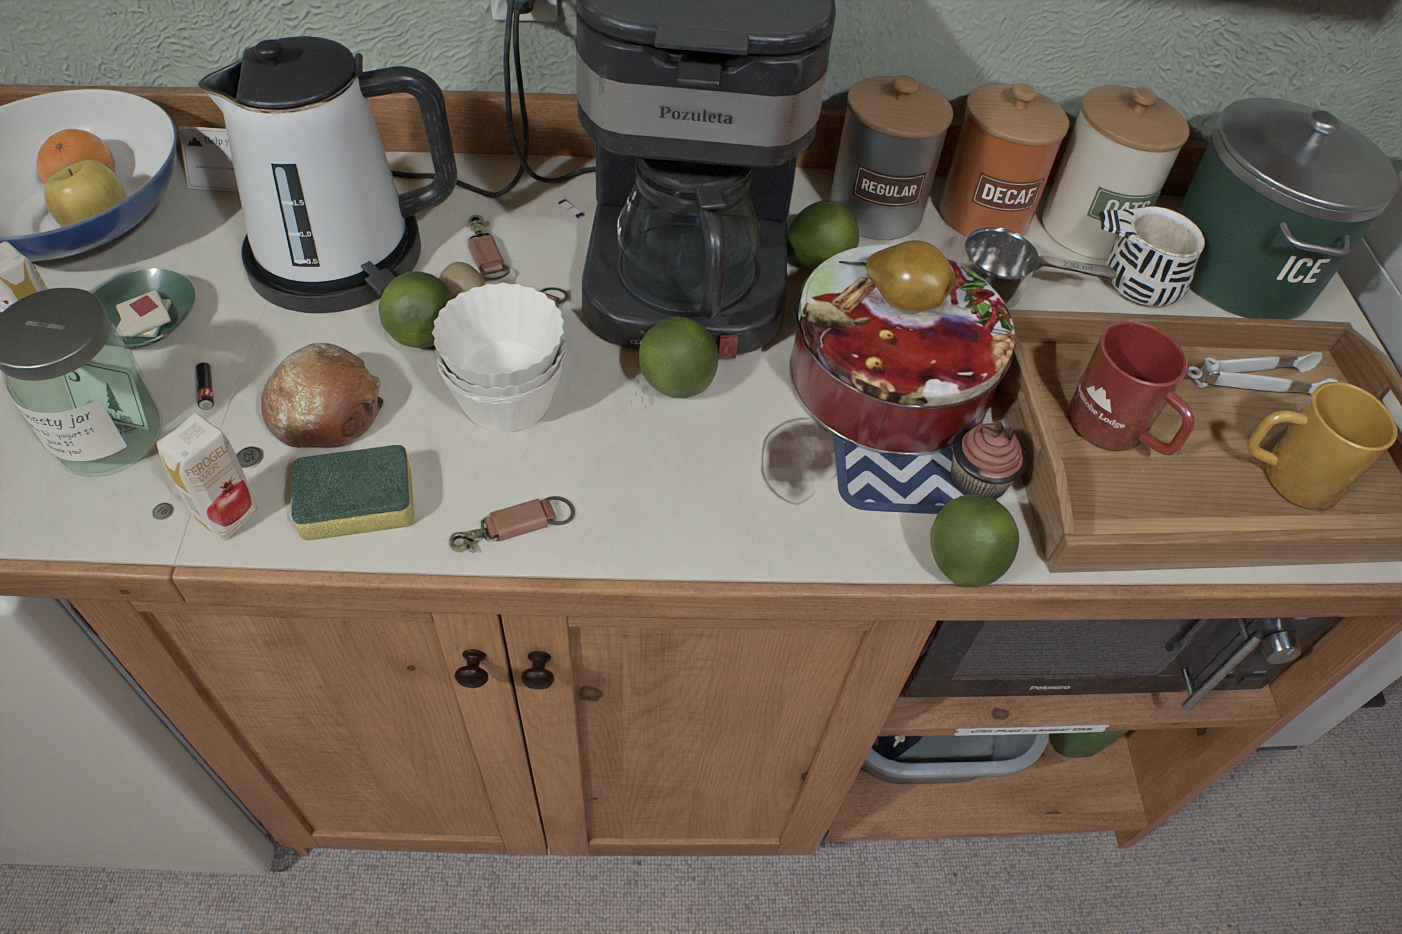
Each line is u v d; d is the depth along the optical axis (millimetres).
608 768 1181
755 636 933
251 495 799
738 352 960
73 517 795
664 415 919
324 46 869
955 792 1522
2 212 986
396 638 919
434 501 839
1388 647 1400
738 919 1488
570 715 1038
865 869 1551
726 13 725
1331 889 1573
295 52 857
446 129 933
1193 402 978
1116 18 1051
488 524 818
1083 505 883
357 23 1030
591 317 958
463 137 1126
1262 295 1049
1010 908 1526
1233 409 977
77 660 904
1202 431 954
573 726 1060
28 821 1227
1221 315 1081
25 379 725
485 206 1086
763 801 1288
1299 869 1592
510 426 879
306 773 1185
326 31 1034
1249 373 1013
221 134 1039
